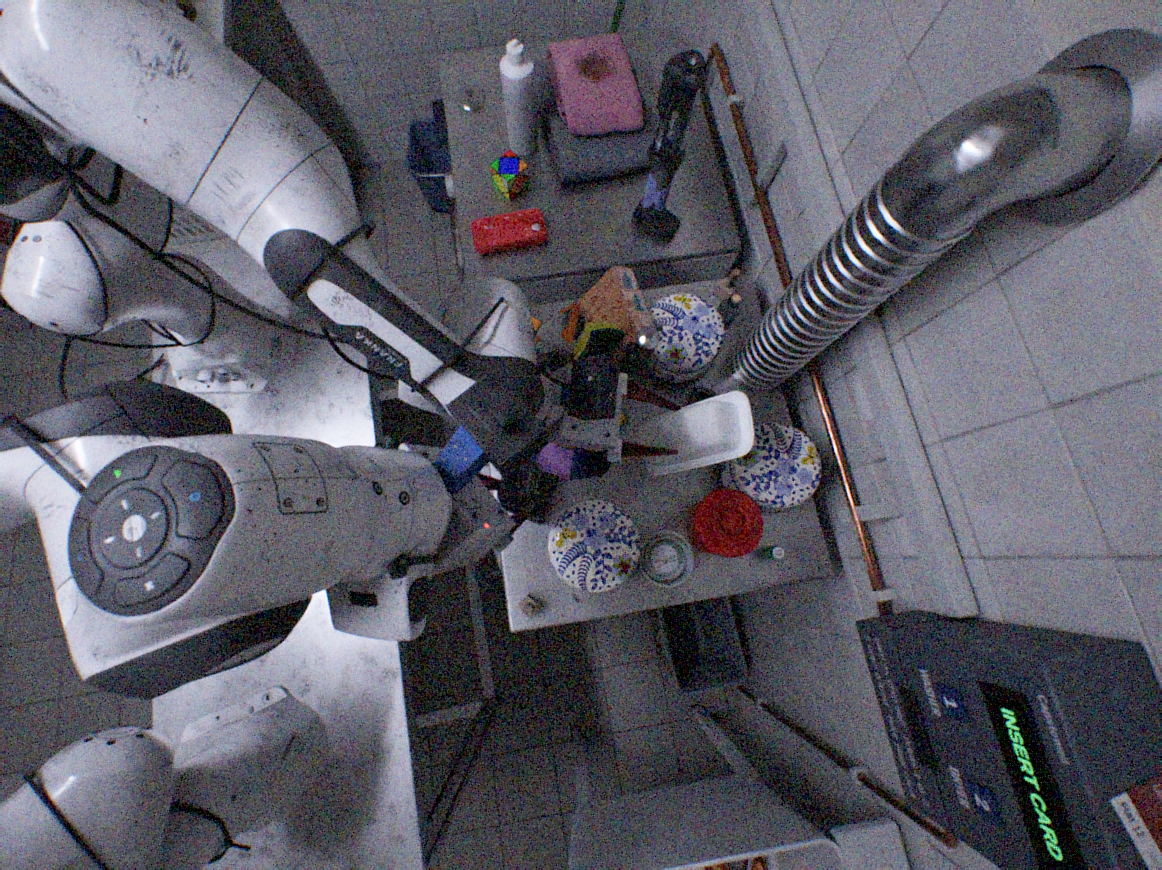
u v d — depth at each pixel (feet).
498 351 1.474
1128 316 1.427
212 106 1.031
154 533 0.650
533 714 5.524
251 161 1.092
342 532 0.827
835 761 3.336
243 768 2.013
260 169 1.102
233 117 1.056
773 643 4.347
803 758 4.105
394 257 6.898
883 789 2.880
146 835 1.477
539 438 1.197
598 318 2.945
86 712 5.491
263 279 3.166
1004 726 1.640
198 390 2.953
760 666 4.746
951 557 2.130
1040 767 1.531
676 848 2.983
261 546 0.694
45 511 0.851
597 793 5.343
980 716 1.743
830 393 2.932
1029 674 1.528
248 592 0.713
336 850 2.420
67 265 1.806
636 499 2.933
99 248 1.869
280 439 0.819
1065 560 1.715
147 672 0.801
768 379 2.882
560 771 5.390
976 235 1.857
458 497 1.312
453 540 1.244
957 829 1.943
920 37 1.964
